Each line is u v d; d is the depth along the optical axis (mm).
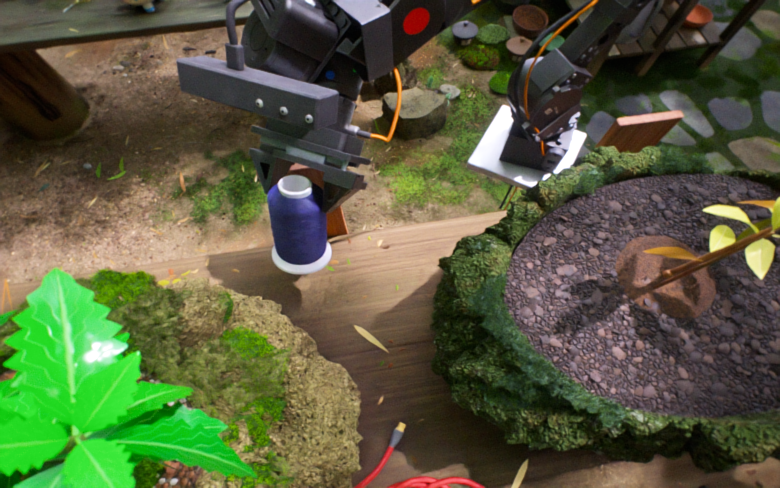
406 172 1537
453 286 389
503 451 528
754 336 365
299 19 303
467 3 338
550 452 528
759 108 1657
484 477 516
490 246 385
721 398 346
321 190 425
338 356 584
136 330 335
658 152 437
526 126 560
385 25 320
